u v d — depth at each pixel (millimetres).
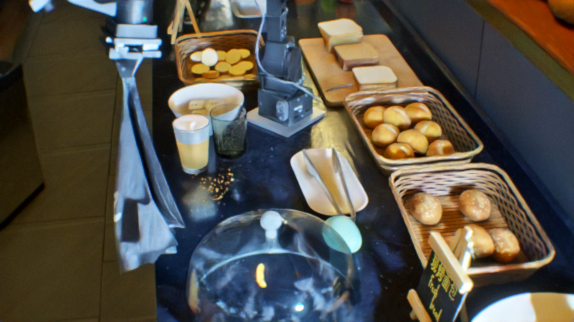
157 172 1126
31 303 2445
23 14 5006
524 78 1404
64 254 2684
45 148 3361
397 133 1560
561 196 1299
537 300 1018
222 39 2014
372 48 1920
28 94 3868
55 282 2545
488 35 1553
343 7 2358
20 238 2764
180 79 1758
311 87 1842
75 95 3842
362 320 1132
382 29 2190
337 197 1413
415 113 1637
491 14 880
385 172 1484
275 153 1566
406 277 1220
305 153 1475
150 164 1106
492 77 1558
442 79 1802
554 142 1308
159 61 1991
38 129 3522
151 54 1011
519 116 1446
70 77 4044
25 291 2498
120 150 1124
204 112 1630
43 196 3017
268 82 1631
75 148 3360
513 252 1219
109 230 2815
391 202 1409
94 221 2867
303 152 1484
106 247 2724
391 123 1592
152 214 1136
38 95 3854
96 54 4321
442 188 1418
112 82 3974
